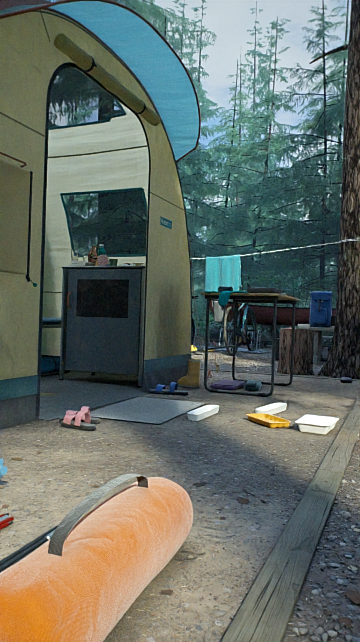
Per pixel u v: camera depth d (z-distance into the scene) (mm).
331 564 1131
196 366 3893
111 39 2912
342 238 5046
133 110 3321
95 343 3925
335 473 1800
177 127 3727
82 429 2361
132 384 3955
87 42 2822
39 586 702
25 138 2395
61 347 4047
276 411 2956
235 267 5531
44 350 4964
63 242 4681
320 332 6789
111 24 2733
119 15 2604
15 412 2401
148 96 3506
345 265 4994
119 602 827
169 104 3547
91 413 2734
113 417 2647
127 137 3889
